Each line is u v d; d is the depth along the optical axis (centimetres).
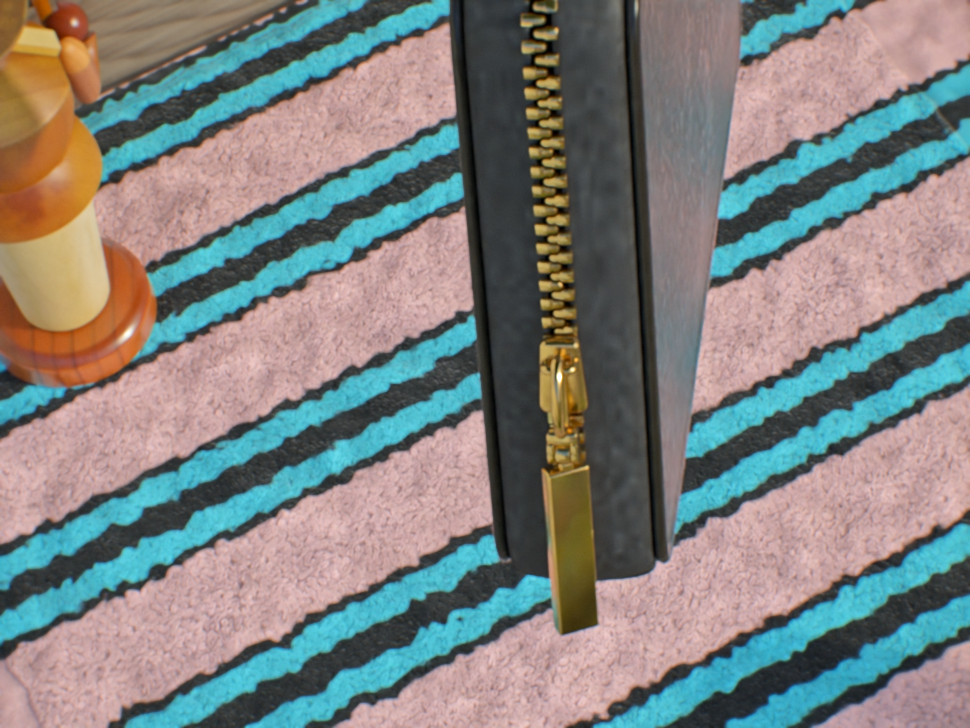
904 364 70.0
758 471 68.6
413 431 70.2
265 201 74.8
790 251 72.3
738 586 66.9
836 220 72.7
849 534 67.4
